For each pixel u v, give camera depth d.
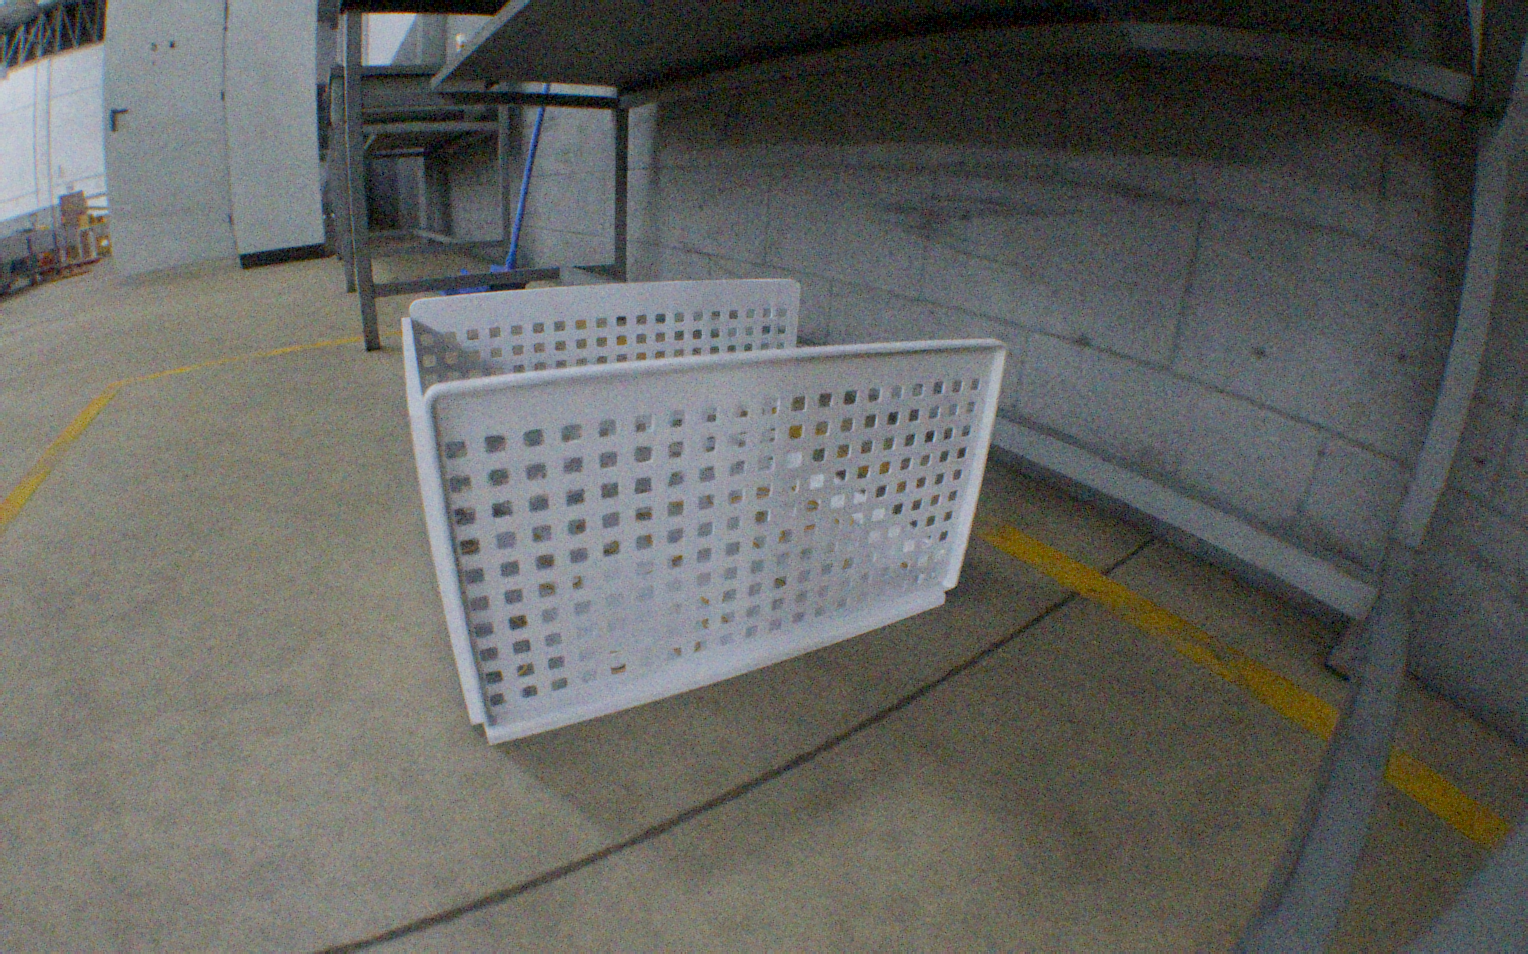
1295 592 0.549
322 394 1.055
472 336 1.468
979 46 0.642
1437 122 0.301
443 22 3.188
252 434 0.874
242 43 2.784
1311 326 0.490
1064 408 0.775
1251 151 0.492
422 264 2.973
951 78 0.783
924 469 0.500
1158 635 0.519
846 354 0.417
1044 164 0.710
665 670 0.461
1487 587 0.347
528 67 1.116
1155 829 0.333
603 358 1.295
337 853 0.306
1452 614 0.385
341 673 0.443
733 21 0.798
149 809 0.297
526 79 1.245
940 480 0.816
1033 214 0.744
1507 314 0.293
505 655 0.393
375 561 0.586
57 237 6.652
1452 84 0.234
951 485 0.524
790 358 0.398
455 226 3.622
